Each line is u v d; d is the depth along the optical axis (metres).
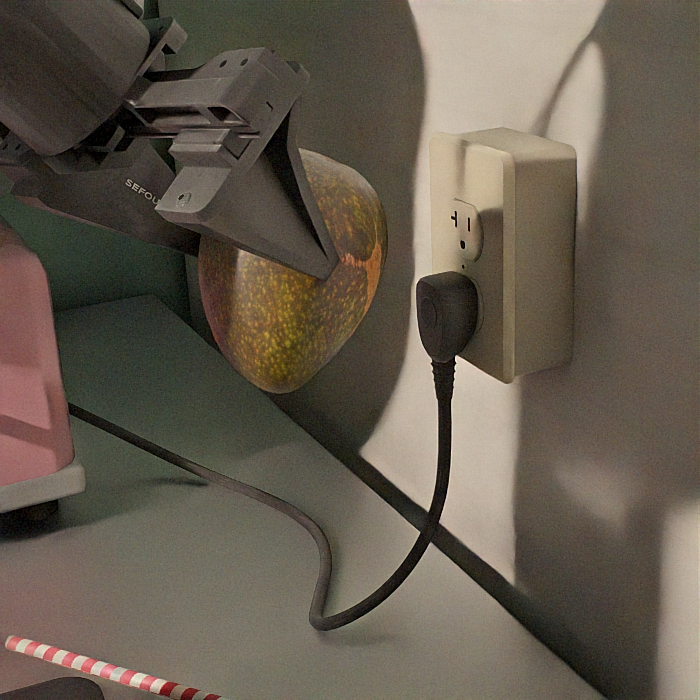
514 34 0.599
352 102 0.784
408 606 0.664
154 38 0.388
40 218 1.156
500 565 0.730
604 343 0.584
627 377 0.573
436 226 0.626
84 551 0.738
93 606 0.680
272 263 0.427
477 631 0.639
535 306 0.590
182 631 0.653
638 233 0.543
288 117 0.379
